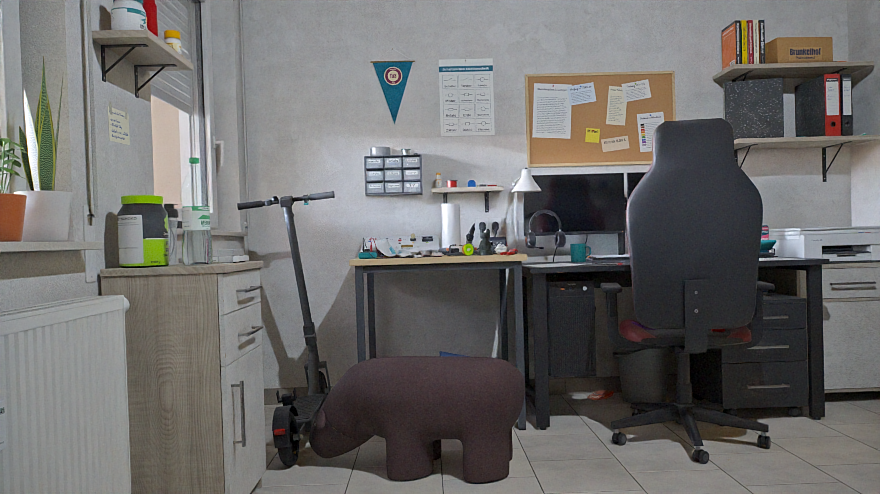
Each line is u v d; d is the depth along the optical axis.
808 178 3.838
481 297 3.800
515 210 3.723
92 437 1.706
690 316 2.565
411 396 2.486
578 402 3.618
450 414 2.456
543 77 3.783
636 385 3.530
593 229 3.637
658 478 2.459
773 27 3.821
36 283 1.706
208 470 2.034
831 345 3.417
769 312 3.151
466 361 2.581
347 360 3.786
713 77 3.801
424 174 3.782
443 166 3.784
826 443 2.803
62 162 1.889
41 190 1.712
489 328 3.804
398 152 3.776
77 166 1.926
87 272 1.954
